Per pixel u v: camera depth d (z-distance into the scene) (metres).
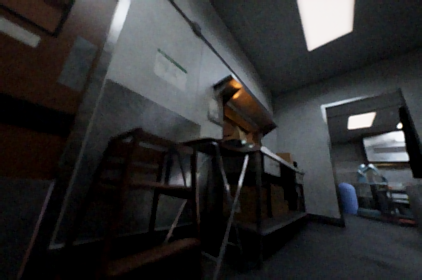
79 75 0.861
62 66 0.811
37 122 0.703
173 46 1.412
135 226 0.939
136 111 1.046
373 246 1.633
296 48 2.615
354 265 1.121
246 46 2.671
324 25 2.214
